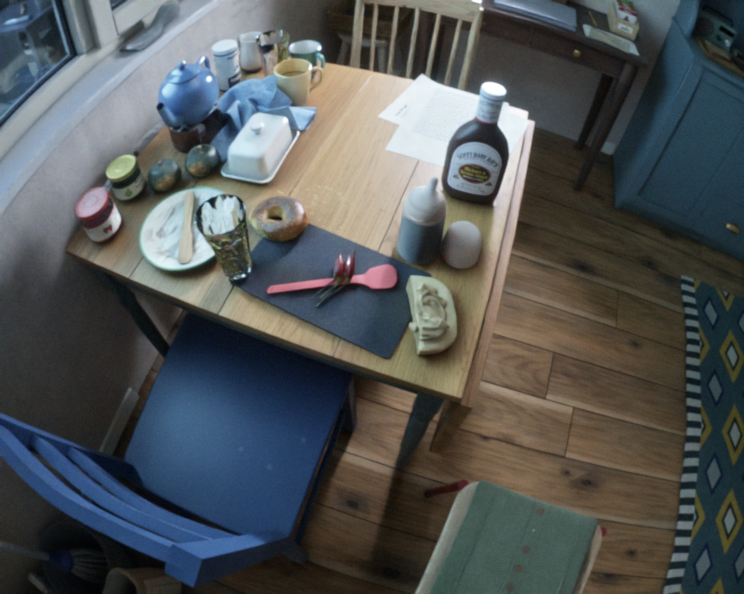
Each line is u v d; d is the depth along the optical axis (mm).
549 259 1781
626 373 1533
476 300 768
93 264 763
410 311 744
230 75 1007
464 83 1392
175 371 965
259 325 717
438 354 712
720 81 1250
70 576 907
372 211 856
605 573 1146
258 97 949
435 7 1236
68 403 1013
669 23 1492
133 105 970
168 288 740
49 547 881
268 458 884
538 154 2123
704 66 1230
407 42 2079
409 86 1079
